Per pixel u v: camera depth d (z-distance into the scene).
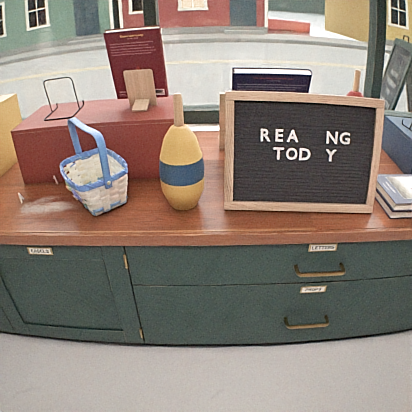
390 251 0.874
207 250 0.880
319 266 0.904
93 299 1.003
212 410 0.977
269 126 0.832
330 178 0.861
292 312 1.004
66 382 1.053
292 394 1.006
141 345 1.195
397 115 1.431
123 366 1.119
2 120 1.129
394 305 0.995
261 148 0.853
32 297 1.014
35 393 1.003
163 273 0.926
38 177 1.076
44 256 0.909
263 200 0.899
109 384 1.057
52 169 1.061
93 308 1.025
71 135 0.928
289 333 1.059
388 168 1.106
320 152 0.840
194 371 1.102
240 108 0.827
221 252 0.882
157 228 0.858
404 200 0.838
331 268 0.907
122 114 1.034
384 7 1.163
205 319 1.024
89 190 0.840
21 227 0.876
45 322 1.079
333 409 0.940
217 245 0.871
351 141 0.822
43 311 1.048
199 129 1.436
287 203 0.888
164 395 1.026
